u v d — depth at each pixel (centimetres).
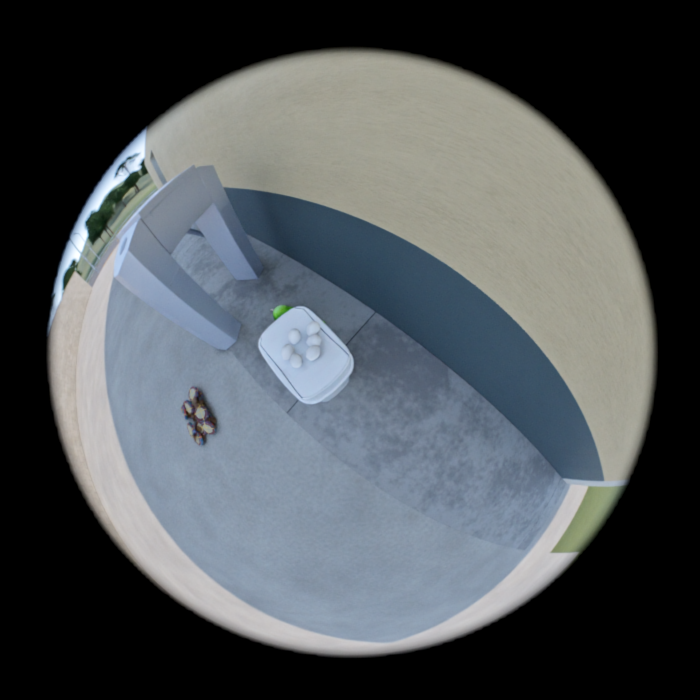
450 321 75.8
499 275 42.4
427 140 22.5
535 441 80.7
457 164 24.5
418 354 107.8
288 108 21.8
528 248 28.7
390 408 98.6
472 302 58.9
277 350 63.5
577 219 10.5
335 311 116.6
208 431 89.3
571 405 41.6
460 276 54.4
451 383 102.1
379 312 114.2
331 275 116.2
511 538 58.0
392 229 57.8
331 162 43.5
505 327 54.2
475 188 27.2
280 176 60.4
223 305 120.5
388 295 93.8
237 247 93.7
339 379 63.2
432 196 37.6
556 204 13.3
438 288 66.4
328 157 41.8
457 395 99.8
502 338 58.8
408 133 23.0
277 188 69.5
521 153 10.1
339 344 63.5
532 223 22.8
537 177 12.2
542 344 43.8
